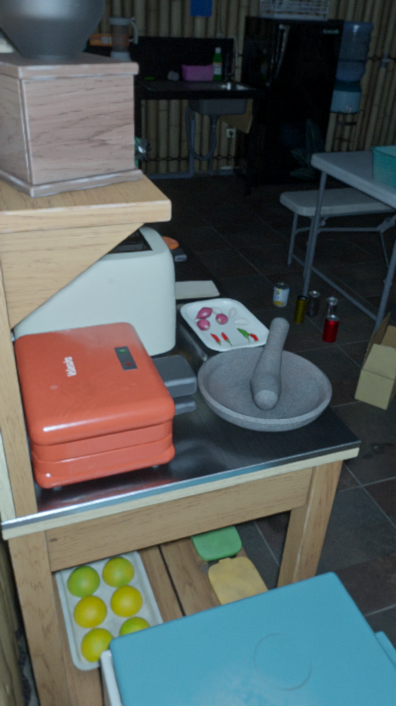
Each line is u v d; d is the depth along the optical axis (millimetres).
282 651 739
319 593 813
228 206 4271
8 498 655
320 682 707
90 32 520
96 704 1006
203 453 788
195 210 4158
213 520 835
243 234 3785
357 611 793
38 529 696
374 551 1647
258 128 4386
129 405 689
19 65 474
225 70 4555
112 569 1202
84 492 717
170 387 782
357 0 4682
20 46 513
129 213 528
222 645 742
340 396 2285
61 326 883
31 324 873
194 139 4693
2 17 487
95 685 1034
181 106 4641
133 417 685
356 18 4744
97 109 531
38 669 863
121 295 887
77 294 864
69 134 524
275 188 4729
